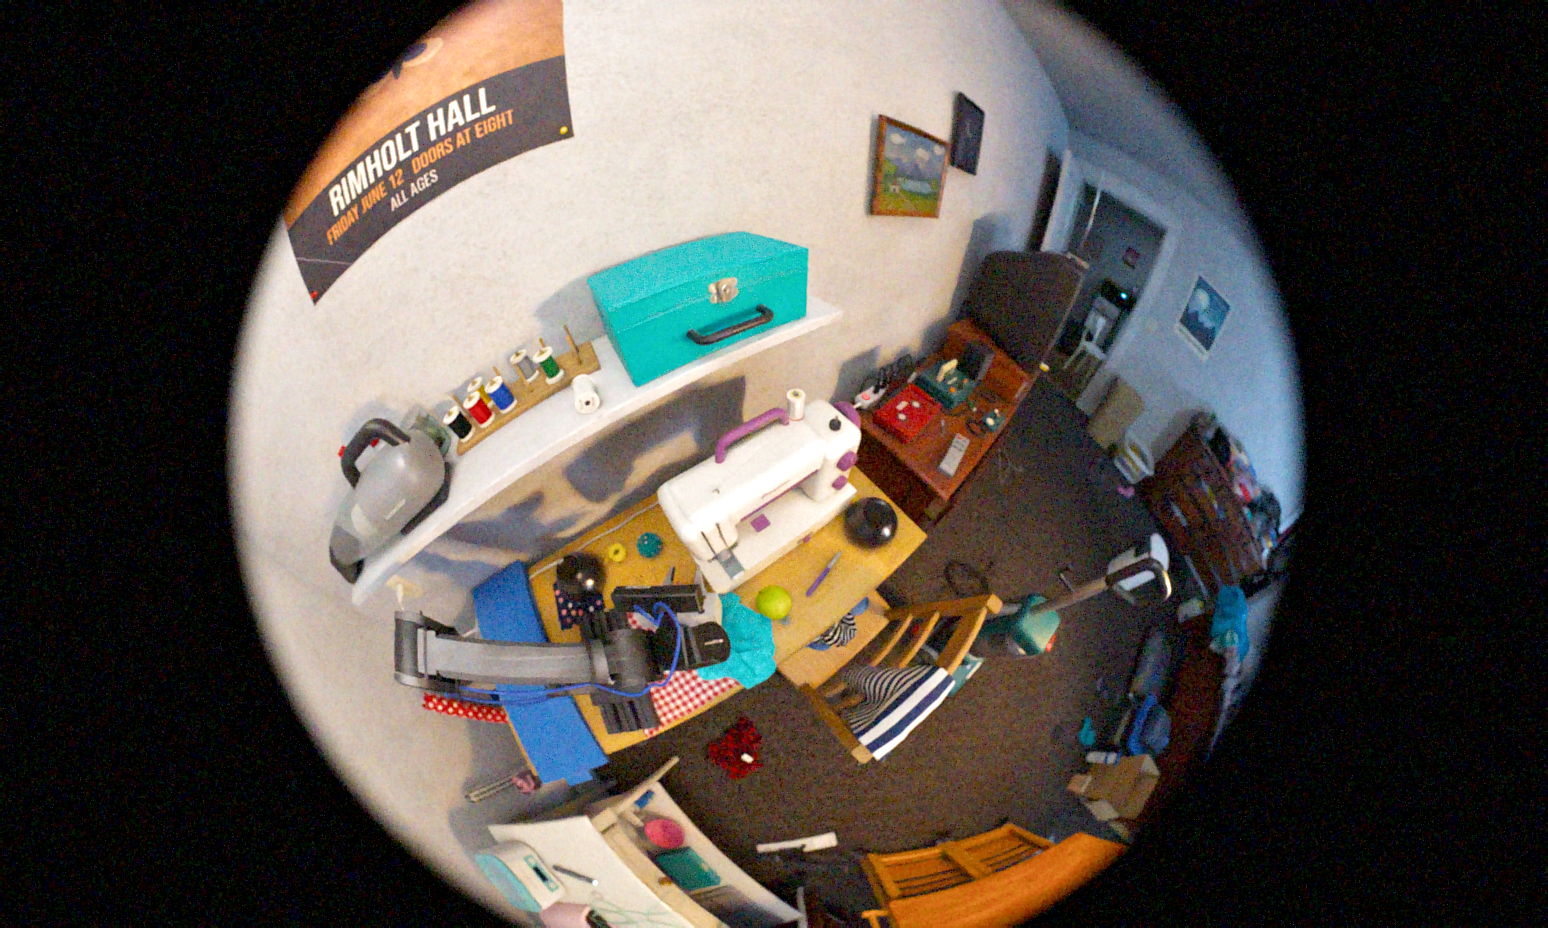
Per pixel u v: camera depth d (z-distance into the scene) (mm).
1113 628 815
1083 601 998
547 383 350
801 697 988
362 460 204
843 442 503
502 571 574
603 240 337
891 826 517
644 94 195
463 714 363
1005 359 929
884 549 644
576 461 568
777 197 437
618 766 738
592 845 178
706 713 947
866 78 274
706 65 189
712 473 451
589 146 220
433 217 142
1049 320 696
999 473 1603
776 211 458
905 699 329
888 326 950
